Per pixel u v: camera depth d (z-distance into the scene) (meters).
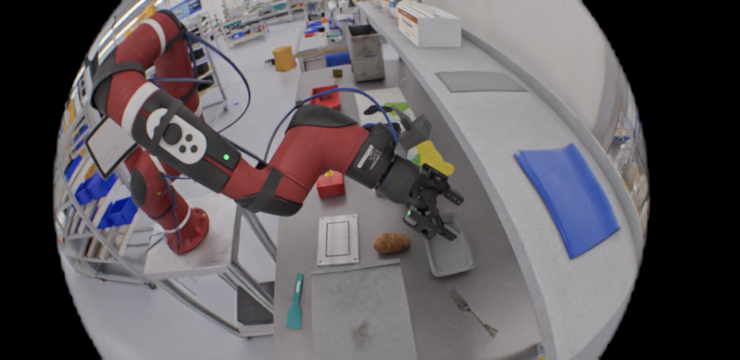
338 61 2.116
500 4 0.534
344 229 0.830
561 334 0.163
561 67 0.399
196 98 0.553
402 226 0.829
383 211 0.877
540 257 0.227
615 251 0.193
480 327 0.578
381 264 0.582
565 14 0.285
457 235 0.433
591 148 0.308
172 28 0.333
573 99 0.395
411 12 0.638
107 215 1.515
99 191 1.312
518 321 0.559
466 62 0.560
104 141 0.470
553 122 0.376
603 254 0.200
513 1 0.465
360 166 0.424
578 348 0.141
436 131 1.126
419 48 0.641
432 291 0.674
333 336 0.490
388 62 1.713
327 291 0.560
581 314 0.167
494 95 0.444
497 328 0.564
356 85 1.506
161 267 0.770
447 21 0.586
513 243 0.264
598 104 0.309
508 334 0.543
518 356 0.490
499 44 0.639
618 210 0.228
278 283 0.747
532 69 0.522
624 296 0.138
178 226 0.737
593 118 0.340
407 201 0.438
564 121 0.376
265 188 0.382
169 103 0.312
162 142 0.308
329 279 0.579
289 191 0.405
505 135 0.361
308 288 0.728
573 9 0.238
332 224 0.849
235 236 0.860
